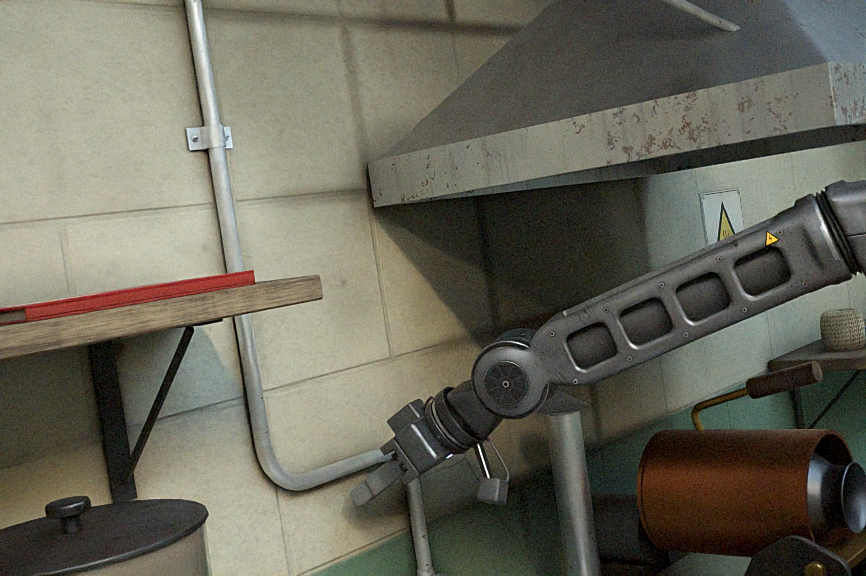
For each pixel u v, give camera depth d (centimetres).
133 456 101.5
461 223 144.3
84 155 104.3
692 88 104.2
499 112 121.9
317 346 124.1
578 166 112.0
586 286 164.6
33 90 100.9
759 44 103.1
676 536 138.7
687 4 110.0
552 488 154.6
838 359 197.7
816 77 95.4
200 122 114.5
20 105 99.9
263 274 119.2
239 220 117.3
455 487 139.5
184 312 86.5
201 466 111.3
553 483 154.8
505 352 111.1
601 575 142.6
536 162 115.2
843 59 99.2
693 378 186.2
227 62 117.8
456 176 122.2
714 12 111.5
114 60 107.5
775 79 97.8
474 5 150.0
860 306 243.2
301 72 125.6
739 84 99.9
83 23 105.3
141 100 109.4
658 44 113.2
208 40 116.1
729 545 134.6
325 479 121.1
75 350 102.0
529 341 112.7
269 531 117.1
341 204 128.6
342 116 129.8
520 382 110.7
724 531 133.6
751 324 203.6
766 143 166.5
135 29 109.6
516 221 153.1
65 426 100.7
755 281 103.7
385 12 136.7
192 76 114.2
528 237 154.9
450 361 140.7
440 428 115.7
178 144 112.3
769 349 208.4
